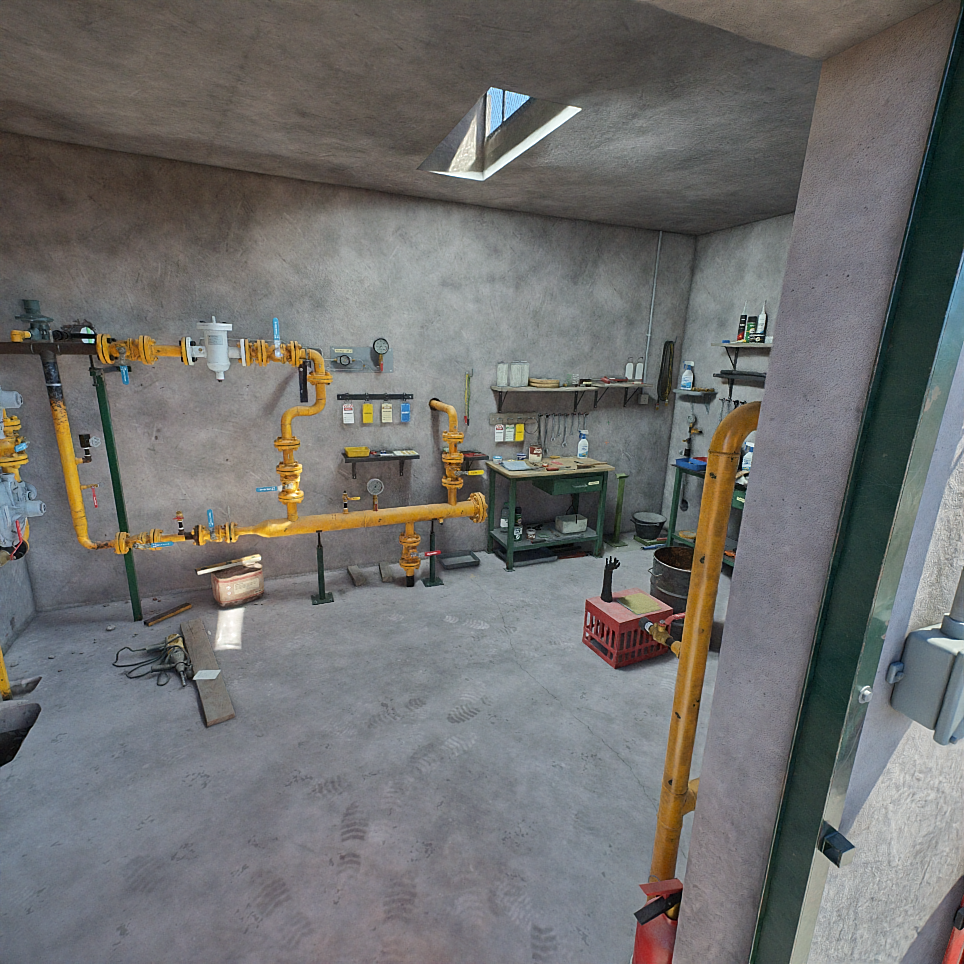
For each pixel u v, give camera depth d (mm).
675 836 1337
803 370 703
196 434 3414
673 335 4700
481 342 4012
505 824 1941
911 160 577
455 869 1773
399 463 3999
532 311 4111
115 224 2995
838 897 814
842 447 663
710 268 4417
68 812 1953
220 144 2751
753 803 835
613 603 3028
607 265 4266
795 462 723
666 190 3271
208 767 2161
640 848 1869
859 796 760
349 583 3813
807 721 733
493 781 2127
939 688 666
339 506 3902
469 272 3840
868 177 616
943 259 552
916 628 703
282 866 1769
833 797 723
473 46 1770
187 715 2450
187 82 2102
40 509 2597
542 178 3102
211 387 3380
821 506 694
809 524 711
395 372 3813
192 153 2905
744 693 834
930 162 556
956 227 541
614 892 1718
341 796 2039
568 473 4052
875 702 711
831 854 738
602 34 1684
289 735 2341
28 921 1602
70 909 1634
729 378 4315
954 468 641
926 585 685
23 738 2532
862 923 871
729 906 901
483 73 1939
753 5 554
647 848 1870
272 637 3098
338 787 2079
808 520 712
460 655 2973
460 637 3154
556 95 2089
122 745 2267
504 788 2096
